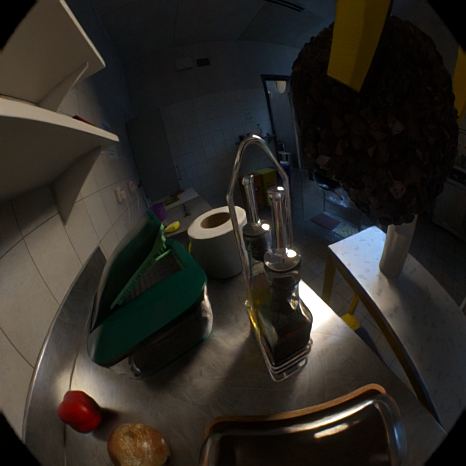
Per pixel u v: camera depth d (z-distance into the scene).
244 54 2.084
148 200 1.752
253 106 2.522
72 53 0.133
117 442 0.065
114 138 0.388
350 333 0.185
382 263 0.358
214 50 1.907
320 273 1.398
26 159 0.097
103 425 0.102
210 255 0.354
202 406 0.159
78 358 0.214
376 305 0.296
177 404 0.162
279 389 0.161
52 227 0.288
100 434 0.084
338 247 0.527
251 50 2.082
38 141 0.100
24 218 0.165
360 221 1.057
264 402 0.151
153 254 0.215
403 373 0.386
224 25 1.443
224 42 1.886
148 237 0.205
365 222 1.759
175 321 0.183
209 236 0.338
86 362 0.210
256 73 2.297
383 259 0.352
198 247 0.358
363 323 0.842
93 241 0.533
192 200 1.259
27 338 0.091
